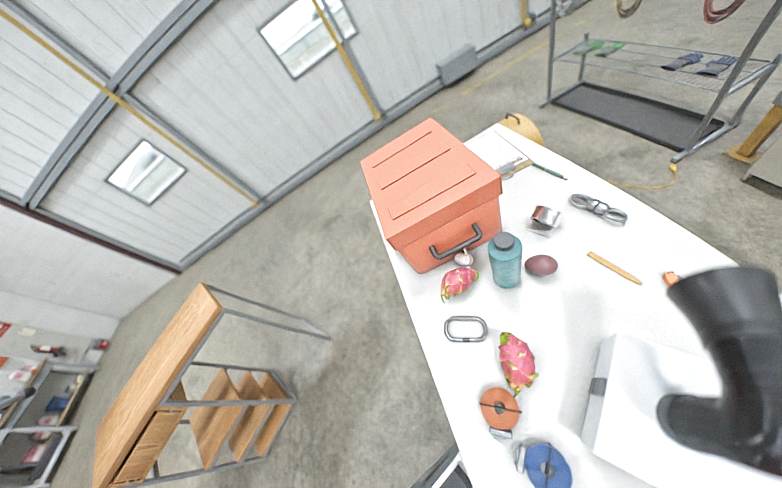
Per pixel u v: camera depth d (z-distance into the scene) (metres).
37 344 3.685
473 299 0.610
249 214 4.212
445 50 3.200
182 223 3.945
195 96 2.732
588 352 0.434
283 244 3.129
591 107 1.904
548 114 2.118
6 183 2.581
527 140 0.843
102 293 4.435
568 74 2.318
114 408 1.087
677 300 0.245
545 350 0.472
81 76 2.197
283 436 1.556
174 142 2.936
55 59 2.019
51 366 3.469
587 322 0.462
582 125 1.849
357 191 2.976
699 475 0.231
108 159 2.871
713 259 0.404
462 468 0.938
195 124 2.953
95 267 3.951
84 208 3.192
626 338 0.347
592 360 0.424
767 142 1.091
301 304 2.259
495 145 0.904
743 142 1.161
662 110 1.549
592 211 0.584
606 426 0.303
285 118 3.265
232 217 4.183
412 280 0.738
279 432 1.587
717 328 0.196
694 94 1.487
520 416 0.430
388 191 0.650
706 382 0.272
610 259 0.504
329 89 3.162
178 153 3.136
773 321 0.166
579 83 2.095
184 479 1.717
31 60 1.948
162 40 2.209
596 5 2.911
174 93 2.635
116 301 4.717
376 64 3.099
